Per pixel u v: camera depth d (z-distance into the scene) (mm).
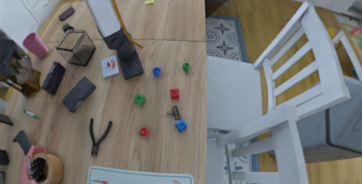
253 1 1909
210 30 1636
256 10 1822
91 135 434
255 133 421
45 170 388
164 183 390
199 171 406
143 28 629
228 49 1527
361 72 939
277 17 1784
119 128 456
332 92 353
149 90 510
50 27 660
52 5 1819
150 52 575
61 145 426
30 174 325
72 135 441
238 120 764
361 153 507
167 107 485
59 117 465
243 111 784
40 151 398
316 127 662
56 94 501
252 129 426
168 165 413
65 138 436
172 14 666
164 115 475
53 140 431
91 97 498
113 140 440
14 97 493
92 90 465
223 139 638
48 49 595
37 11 1581
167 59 561
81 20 668
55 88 499
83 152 421
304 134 742
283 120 303
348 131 481
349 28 1069
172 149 432
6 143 413
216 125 755
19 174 372
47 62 564
